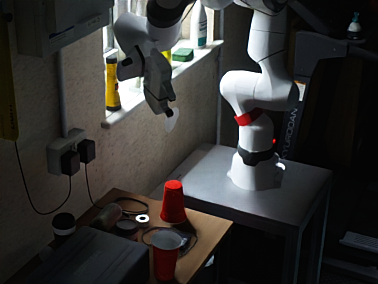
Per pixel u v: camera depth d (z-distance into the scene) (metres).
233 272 2.998
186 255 1.746
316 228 2.329
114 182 2.195
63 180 1.921
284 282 2.061
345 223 3.008
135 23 1.794
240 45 3.011
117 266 1.564
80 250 1.633
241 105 2.098
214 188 2.196
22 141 1.717
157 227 1.871
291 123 2.815
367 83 3.528
